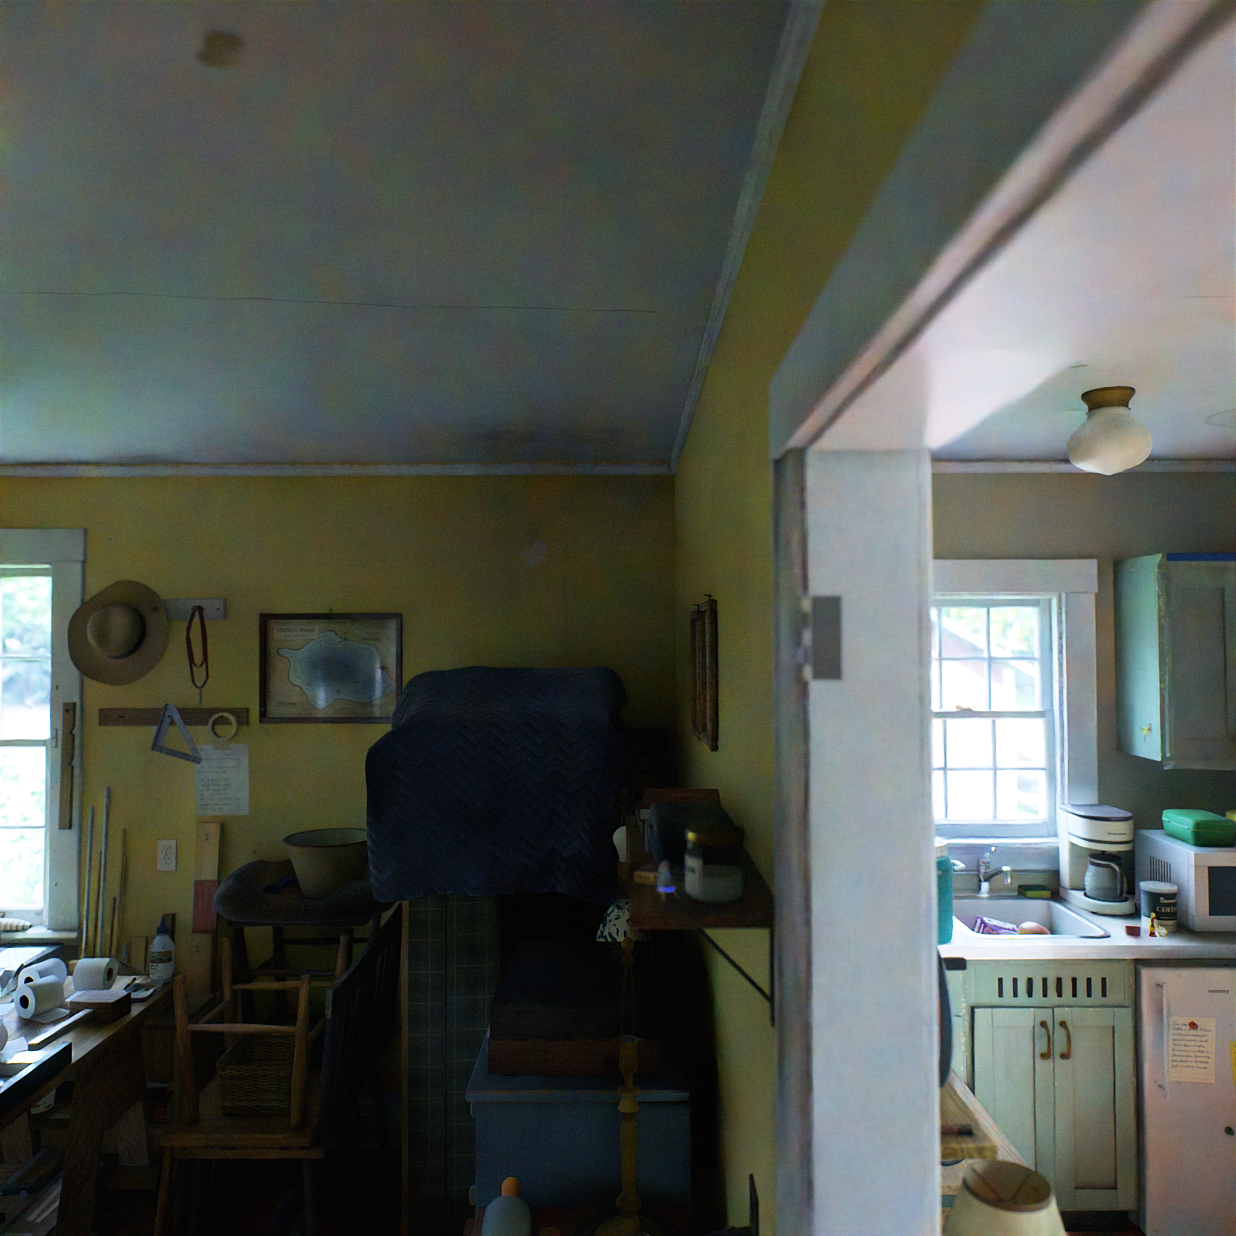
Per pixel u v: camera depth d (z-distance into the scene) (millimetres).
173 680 3523
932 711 1024
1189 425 2977
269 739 3516
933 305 593
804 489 1026
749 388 1470
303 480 3542
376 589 3530
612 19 1021
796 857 1017
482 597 3527
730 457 1729
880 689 1014
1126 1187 2864
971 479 3532
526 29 1037
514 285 1784
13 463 3533
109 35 1045
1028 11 406
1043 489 3530
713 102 1179
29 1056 2305
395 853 2571
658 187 1400
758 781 1389
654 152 1300
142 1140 2824
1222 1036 2856
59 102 1174
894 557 1018
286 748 3515
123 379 2411
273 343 2125
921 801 1011
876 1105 1002
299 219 1502
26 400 2616
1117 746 3492
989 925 3141
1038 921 3348
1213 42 323
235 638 3527
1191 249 494
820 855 1010
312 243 1592
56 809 3492
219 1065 2684
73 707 3475
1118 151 394
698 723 2270
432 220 1507
